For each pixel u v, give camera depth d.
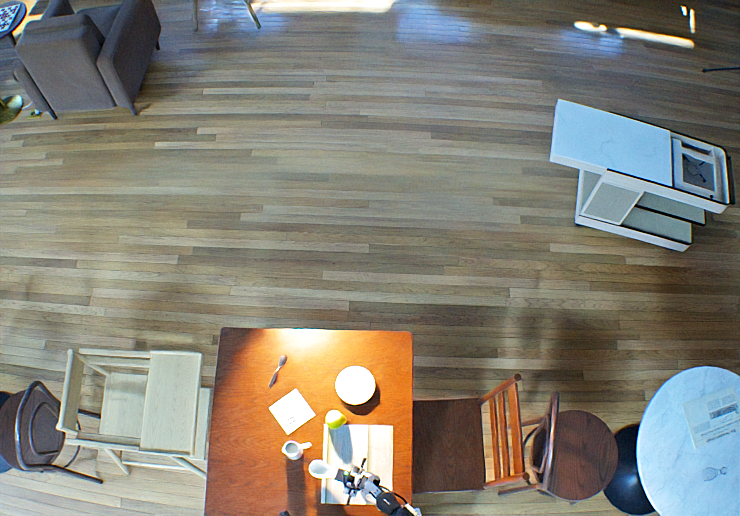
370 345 2.229
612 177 2.763
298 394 2.150
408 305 3.097
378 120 3.624
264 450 2.061
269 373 2.186
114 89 3.360
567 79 3.782
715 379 2.129
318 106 3.680
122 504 2.650
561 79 3.781
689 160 2.793
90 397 2.888
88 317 3.084
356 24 4.014
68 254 3.256
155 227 3.321
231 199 3.392
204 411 2.563
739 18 4.186
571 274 3.159
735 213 3.325
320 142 3.557
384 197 3.381
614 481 2.642
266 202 3.378
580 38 3.969
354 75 3.793
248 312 3.091
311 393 2.152
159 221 3.338
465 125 3.602
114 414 2.301
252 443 2.072
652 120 3.638
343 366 2.195
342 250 3.239
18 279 3.190
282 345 2.233
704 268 3.162
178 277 3.182
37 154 3.590
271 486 2.005
